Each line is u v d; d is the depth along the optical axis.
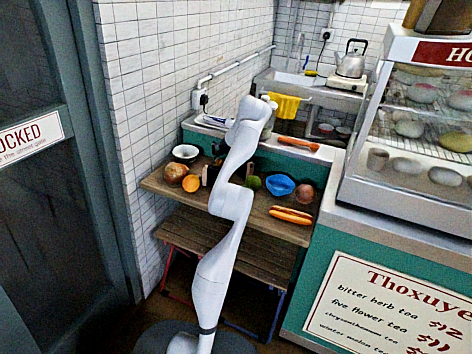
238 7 1.512
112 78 0.859
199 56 1.290
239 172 1.183
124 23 0.838
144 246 1.326
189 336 0.749
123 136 0.979
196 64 1.286
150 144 1.136
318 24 2.070
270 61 2.340
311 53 2.185
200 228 1.343
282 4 2.101
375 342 1.044
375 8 1.887
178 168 1.110
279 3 2.105
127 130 0.988
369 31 1.963
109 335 1.327
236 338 1.071
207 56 1.358
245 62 1.840
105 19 0.773
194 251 1.230
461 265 0.767
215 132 1.224
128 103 0.955
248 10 1.644
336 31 2.045
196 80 1.327
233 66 1.616
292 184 1.114
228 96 1.740
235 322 1.424
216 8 1.305
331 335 1.127
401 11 1.843
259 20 1.853
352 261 0.904
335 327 1.094
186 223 1.364
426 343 0.945
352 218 0.810
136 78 0.956
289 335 1.251
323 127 2.169
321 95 1.904
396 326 0.963
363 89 1.850
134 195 1.136
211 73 1.406
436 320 0.884
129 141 1.015
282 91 2.017
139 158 1.097
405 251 0.814
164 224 1.349
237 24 1.563
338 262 0.930
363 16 1.935
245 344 1.055
